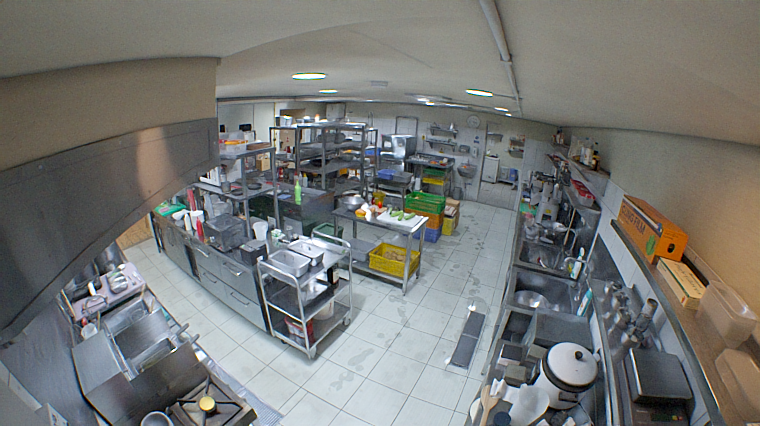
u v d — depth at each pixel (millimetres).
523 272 2339
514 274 2295
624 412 481
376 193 5602
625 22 200
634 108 702
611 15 201
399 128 7230
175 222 2767
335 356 2396
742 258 337
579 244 2465
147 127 501
